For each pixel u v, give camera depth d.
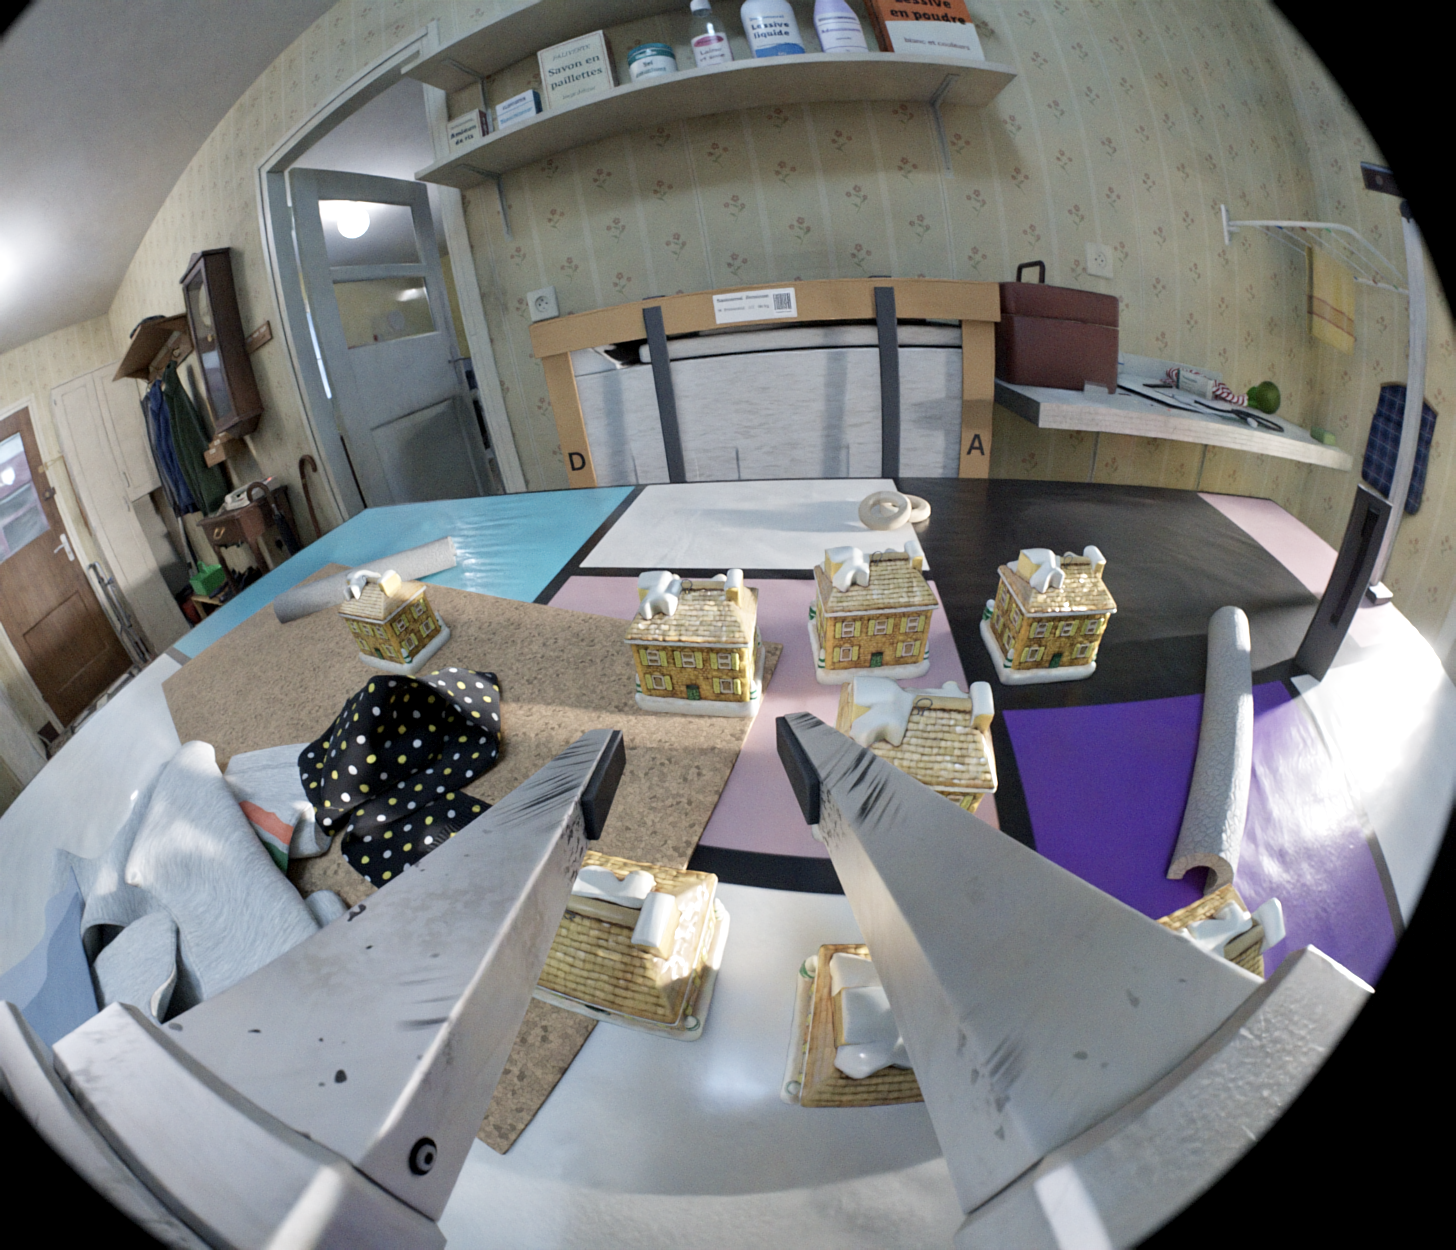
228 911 0.113
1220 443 0.328
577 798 0.066
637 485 0.598
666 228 0.868
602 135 0.759
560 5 0.497
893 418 0.528
